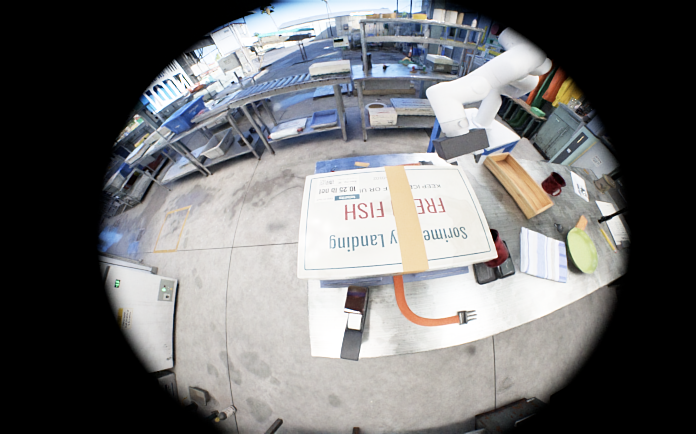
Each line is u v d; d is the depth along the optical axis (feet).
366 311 1.223
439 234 1.062
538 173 1.833
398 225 1.107
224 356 3.327
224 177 6.444
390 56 16.122
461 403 2.522
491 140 2.143
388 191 1.226
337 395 2.922
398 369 3.172
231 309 3.980
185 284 4.349
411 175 1.278
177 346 3.328
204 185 6.451
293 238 4.822
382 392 2.915
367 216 1.152
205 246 4.955
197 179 6.799
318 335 1.253
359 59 15.573
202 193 6.213
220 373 3.066
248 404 2.682
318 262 1.043
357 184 1.271
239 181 6.152
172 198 6.513
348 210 1.182
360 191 1.242
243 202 5.630
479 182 1.792
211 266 4.603
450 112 1.021
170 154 9.521
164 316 3.322
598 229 1.350
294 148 6.644
